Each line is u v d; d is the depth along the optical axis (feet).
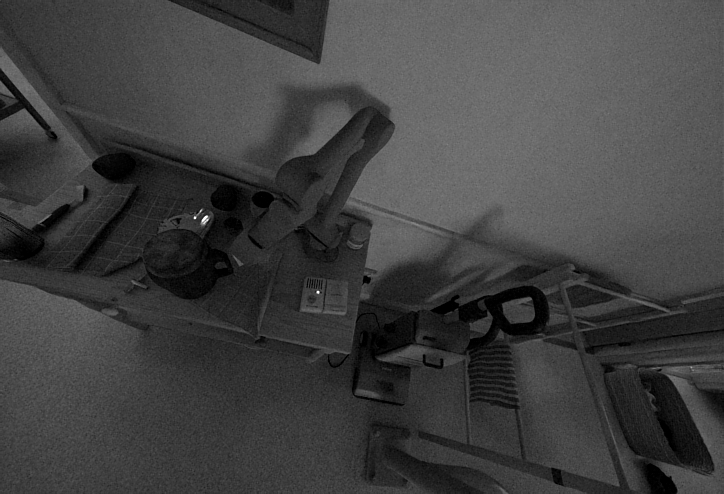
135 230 2.259
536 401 5.384
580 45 1.418
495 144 1.987
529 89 1.636
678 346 5.231
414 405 4.587
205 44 1.703
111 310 2.149
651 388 6.156
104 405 3.381
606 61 1.459
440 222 2.874
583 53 1.445
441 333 3.072
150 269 1.643
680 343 5.217
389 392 4.366
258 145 2.348
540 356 6.035
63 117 2.345
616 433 5.580
